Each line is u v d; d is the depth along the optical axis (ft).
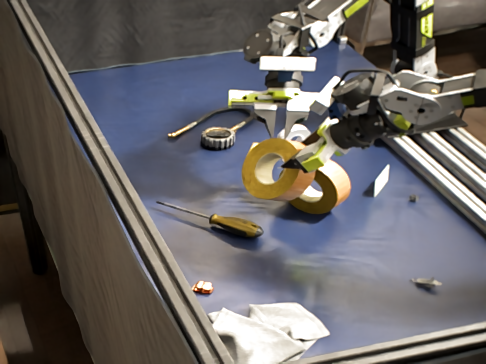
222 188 5.346
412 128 4.092
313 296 4.505
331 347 4.198
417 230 4.939
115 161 2.502
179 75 6.617
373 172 5.441
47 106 3.129
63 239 3.954
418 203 5.154
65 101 2.810
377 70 3.980
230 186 5.361
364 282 4.583
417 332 4.265
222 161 5.599
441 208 5.106
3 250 8.617
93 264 3.013
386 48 12.118
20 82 3.884
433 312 4.379
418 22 5.009
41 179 4.275
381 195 5.233
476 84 3.735
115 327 2.939
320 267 4.696
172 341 2.028
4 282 8.213
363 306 4.431
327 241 4.881
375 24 9.992
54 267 8.373
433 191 5.251
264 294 4.529
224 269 4.706
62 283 4.425
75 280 3.835
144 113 6.149
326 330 4.282
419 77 3.975
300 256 4.778
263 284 4.595
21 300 7.995
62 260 4.179
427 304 4.429
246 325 4.290
